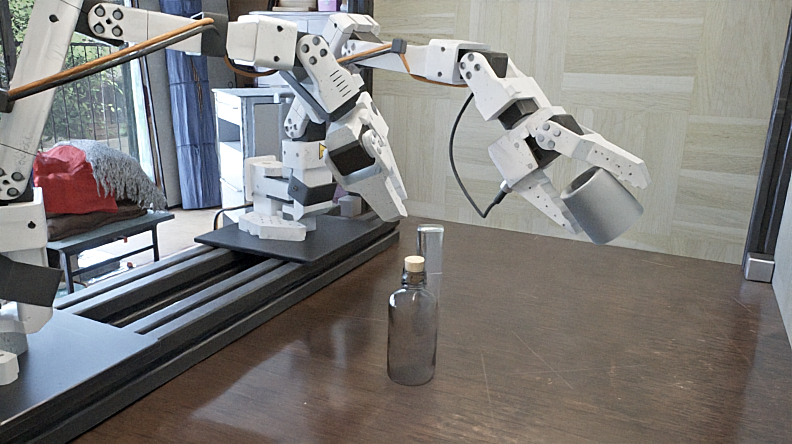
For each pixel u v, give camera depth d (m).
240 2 4.646
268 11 4.054
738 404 0.469
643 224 0.825
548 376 0.502
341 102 0.460
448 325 0.591
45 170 2.524
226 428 0.423
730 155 0.760
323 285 0.674
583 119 0.826
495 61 0.503
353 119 0.479
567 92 0.826
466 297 0.659
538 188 0.497
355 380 0.489
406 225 0.921
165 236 3.596
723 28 0.730
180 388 0.471
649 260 0.793
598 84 0.807
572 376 0.503
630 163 0.452
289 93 2.818
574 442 0.418
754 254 0.741
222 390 0.470
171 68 3.972
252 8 4.613
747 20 0.718
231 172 3.076
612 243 0.850
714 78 0.747
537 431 0.429
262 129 2.771
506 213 0.907
